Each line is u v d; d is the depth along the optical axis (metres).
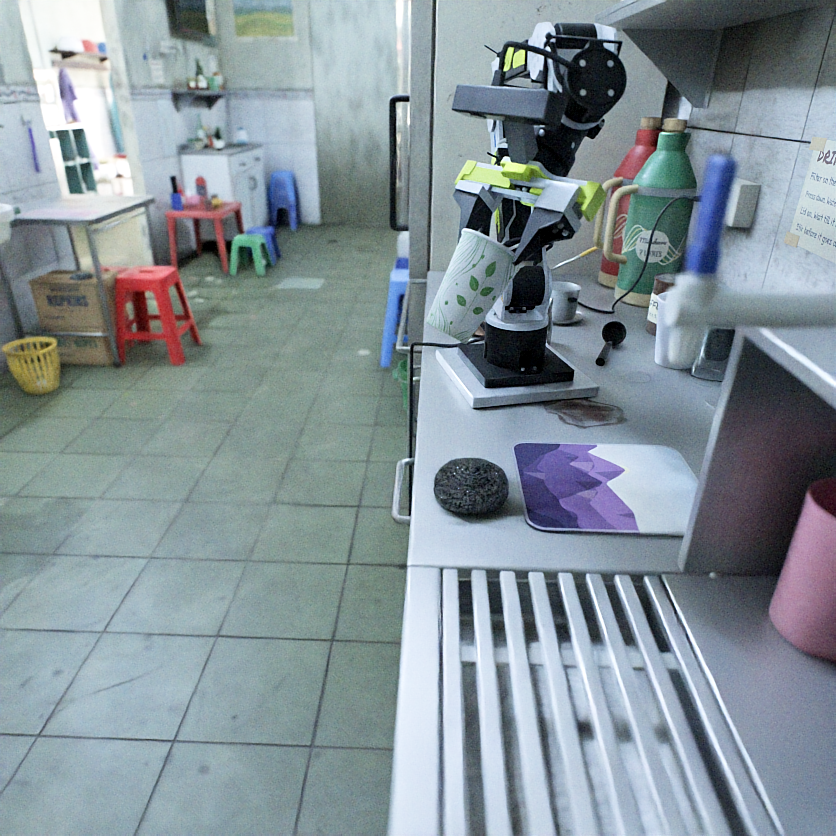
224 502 2.189
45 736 1.390
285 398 2.938
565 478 0.736
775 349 0.438
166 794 1.276
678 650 0.515
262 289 4.563
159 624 1.682
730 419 0.523
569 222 0.660
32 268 3.376
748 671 0.495
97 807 1.251
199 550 1.956
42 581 1.824
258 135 6.495
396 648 1.619
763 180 1.096
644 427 0.860
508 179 0.717
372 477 2.341
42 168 3.439
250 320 3.947
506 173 0.693
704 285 0.332
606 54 0.626
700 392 0.965
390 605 1.755
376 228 6.696
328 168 6.655
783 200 1.031
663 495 0.707
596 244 1.433
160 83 4.862
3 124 3.122
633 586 0.582
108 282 3.176
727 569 0.593
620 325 1.136
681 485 0.726
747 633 0.530
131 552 1.944
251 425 2.696
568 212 0.652
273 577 1.851
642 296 1.338
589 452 0.790
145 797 1.270
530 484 0.724
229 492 2.242
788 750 0.435
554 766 0.483
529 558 0.613
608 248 1.318
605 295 1.431
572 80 0.624
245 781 1.302
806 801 0.404
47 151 3.479
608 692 0.544
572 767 0.424
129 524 2.069
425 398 0.933
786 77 1.031
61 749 1.360
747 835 0.415
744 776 0.419
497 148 0.916
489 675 0.490
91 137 7.303
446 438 0.825
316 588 1.812
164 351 3.450
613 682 0.554
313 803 1.263
